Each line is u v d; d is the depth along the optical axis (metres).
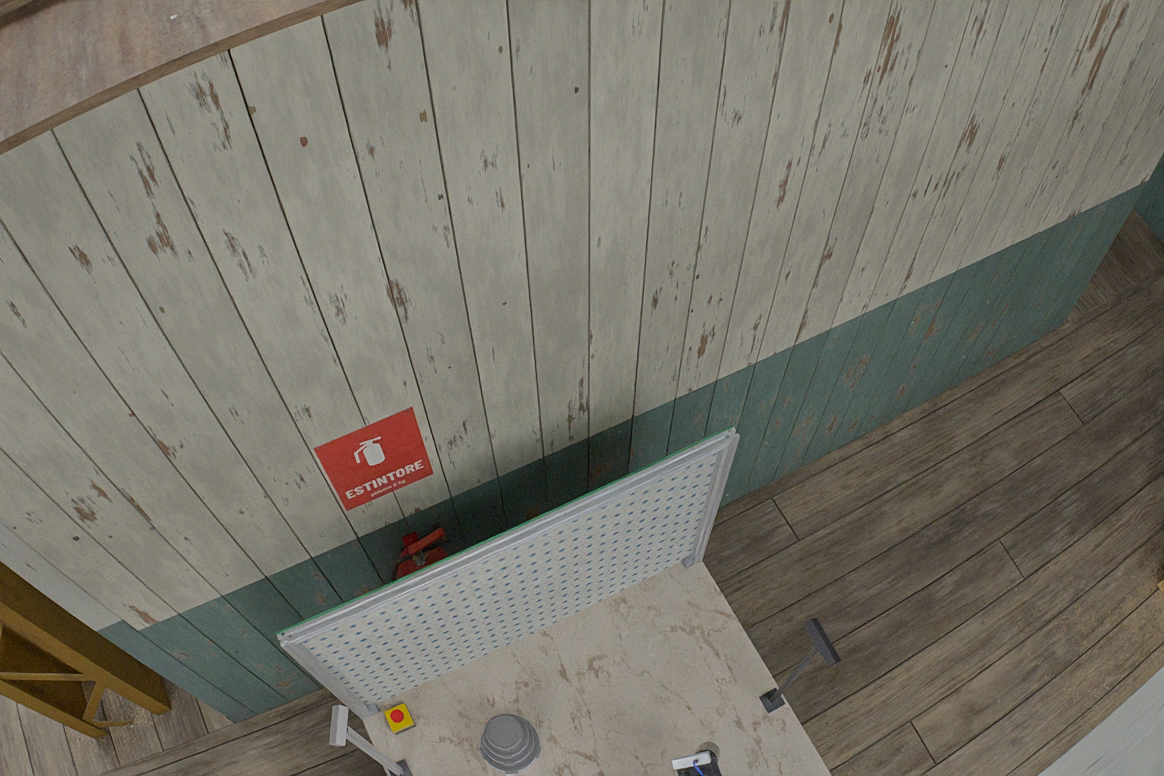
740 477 3.567
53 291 1.339
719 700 2.630
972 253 2.943
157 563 2.128
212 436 1.852
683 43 1.588
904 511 3.718
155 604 2.280
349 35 1.261
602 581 2.649
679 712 2.614
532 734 2.426
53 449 1.624
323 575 2.595
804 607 3.512
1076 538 3.618
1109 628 3.387
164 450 1.807
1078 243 3.416
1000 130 2.363
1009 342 3.961
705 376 2.710
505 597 2.379
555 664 2.698
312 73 1.285
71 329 1.424
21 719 3.204
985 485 3.771
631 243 2.014
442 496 2.543
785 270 2.429
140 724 3.237
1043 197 2.872
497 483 2.635
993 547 3.616
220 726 3.253
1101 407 3.968
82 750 3.158
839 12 1.691
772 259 2.351
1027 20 1.981
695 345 2.528
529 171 1.684
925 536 3.655
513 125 1.571
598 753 2.552
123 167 1.236
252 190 1.406
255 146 1.340
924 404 3.990
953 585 3.535
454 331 1.971
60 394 1.524
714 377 2.744
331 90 1.328
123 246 1.353
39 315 1.359
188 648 2.575
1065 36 2.115
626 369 2.455
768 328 2.655
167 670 2.632
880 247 2.583
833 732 3.241
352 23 1.247
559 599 2.598
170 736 3.219
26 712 3.223
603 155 1.742
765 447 3.433
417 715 2.613
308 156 1.410
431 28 1.322
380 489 2.351
